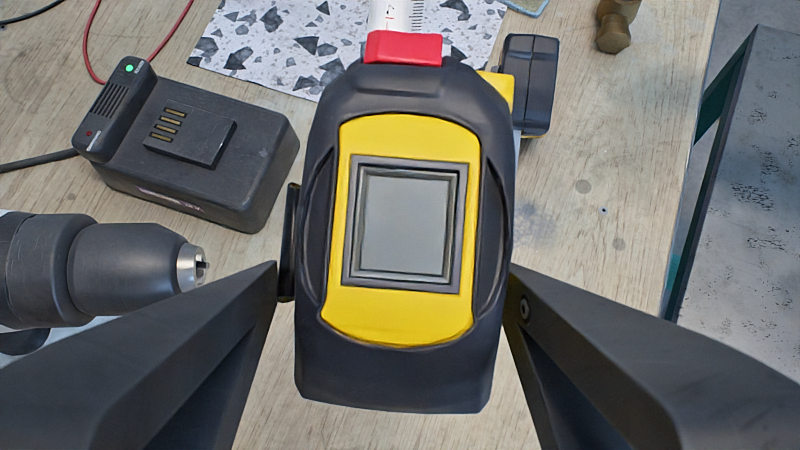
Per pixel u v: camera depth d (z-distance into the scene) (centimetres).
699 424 7.1
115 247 28.6
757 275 62.7
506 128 12.4
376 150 12.0
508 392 46.9
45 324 29.3
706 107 86.0
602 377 8.9
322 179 12.3
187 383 9.5
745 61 73.2
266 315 13.7
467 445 45.5
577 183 53.6
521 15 60.6
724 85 81.3
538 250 51.3
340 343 11.7
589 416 11.3
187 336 9.5
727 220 65.0
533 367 12.1
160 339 9.3
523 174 54.0
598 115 56.2
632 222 52.1
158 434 11.0
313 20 60.5
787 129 69.1
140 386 7.9
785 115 69.8
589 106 56.6
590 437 11.0
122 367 8.3
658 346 9.0
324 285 11.8
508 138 12.3
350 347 11.7
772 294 61.9
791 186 66.4
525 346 12.5
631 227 52.0
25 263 27.9
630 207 52.7
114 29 60.5
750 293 62.0
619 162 54.3
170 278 29.0
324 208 12.2
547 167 54.2
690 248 66.0
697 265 63.1
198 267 31.1
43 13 61.3
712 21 60.0
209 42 59.6
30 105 57.2
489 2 61.1
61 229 28.7
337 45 59.3
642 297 49.6
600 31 57.3
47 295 28.0
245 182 48.6
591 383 9.3
